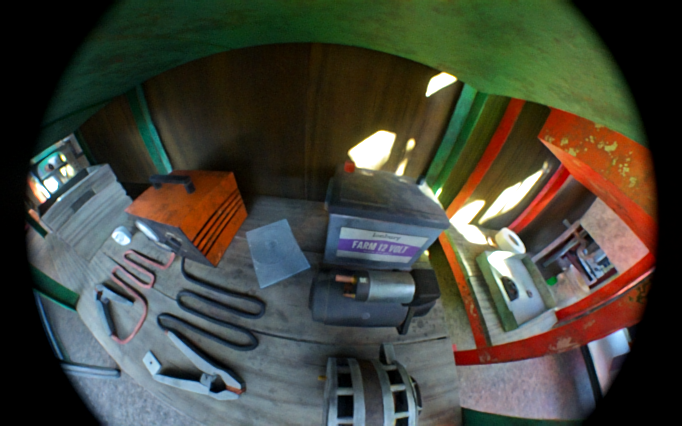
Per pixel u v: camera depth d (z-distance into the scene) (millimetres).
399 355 237
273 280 318
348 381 147
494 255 434
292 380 187
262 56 250
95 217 180
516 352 161
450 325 458
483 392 249
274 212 483
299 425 129
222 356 185
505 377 265
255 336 230
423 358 231
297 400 162
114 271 186
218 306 244
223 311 247
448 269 659
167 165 434
